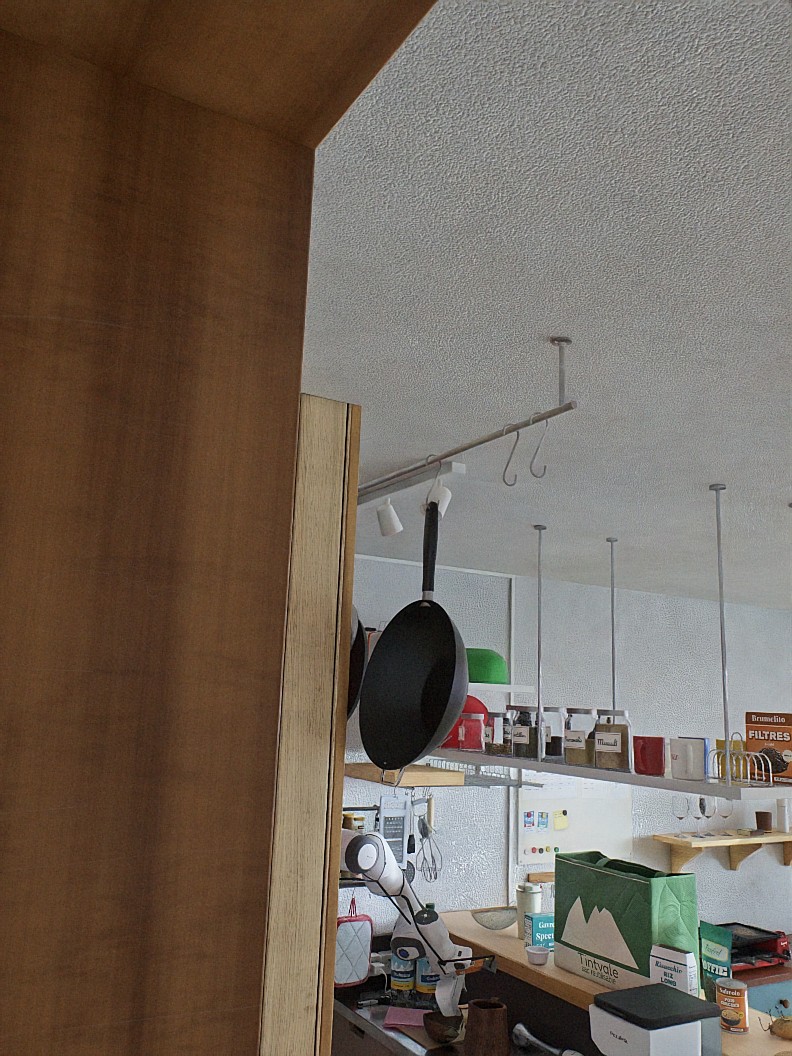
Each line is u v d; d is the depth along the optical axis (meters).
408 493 2.235
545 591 3.821
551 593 3.837
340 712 1.535
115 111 0.277
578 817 3.711
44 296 0.257
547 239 1.039
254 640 0.274
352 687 1.746
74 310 0.261
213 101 0.291
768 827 4.122
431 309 1.237
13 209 0.256
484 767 3.518
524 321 1.264
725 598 4.249
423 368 1.458
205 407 0.277
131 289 0.271
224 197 0.292
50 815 0.237
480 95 0.798
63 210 0.264
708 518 2.505
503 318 1.257
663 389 1.511
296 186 0.308
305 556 1.548
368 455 1.994
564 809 3.680
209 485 0.274
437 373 1.477
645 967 2.390
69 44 0.268
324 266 1.126
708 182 0.916
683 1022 1.966
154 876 0.248
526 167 0.902
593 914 2.563
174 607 0.263
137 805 0.249
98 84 0.276
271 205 0.301
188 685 0.261
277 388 0.292
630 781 2.222
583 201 0.959
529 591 3.775
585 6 0.693
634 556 3.179
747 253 1.054
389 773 2.883
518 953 2.814
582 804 3.733
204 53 0.269
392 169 0.914
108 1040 0.236
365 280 1.159
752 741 2.200
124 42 0.266
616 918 2.489
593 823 3.748
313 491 1.576
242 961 0.257
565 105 0.807
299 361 0.297
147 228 0.277
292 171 0.308
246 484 0.281
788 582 3.654
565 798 3.692
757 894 4.204
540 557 2.684
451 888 3.356
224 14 0.254
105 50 0.270
